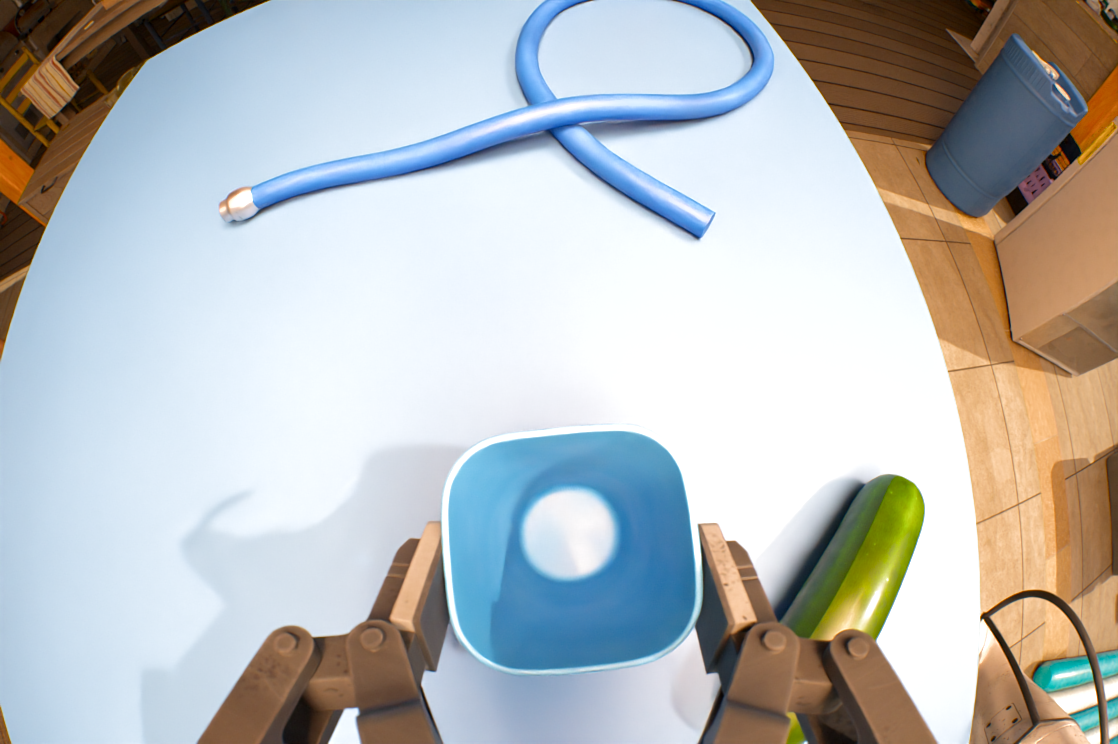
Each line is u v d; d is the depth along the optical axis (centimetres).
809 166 26.6
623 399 21.7
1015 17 106.8
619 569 17.1
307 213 26.9
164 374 23.5
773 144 27.3
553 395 21.9
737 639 7.8
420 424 21.7
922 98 137.5
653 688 16.8
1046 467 81.4
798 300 23.1
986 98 80.3
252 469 21.2
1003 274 102.5
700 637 9.5
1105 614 56.1
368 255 25.3
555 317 23.3
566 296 23.7
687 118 26.8
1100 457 78.0
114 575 18.7
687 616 9.7
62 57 80.0
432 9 36.1
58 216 32.1
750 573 9.7
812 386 21.4
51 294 27.6
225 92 34.6
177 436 21.9
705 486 20.0
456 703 16.9
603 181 26.3
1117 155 44.3
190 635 17.7
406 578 9.4
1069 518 73.9
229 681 16.8
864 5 170.4
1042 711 10.6
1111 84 61.6
